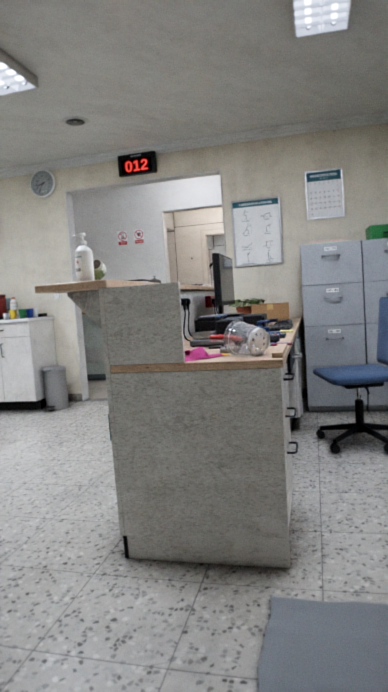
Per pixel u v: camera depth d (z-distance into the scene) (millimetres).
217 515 1697
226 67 3054
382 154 4086
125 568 1726
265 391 1616
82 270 1855
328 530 1903
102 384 5966
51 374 4578
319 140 4196
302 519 2016
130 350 1715
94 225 6167
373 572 1586
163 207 5933
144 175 4597
